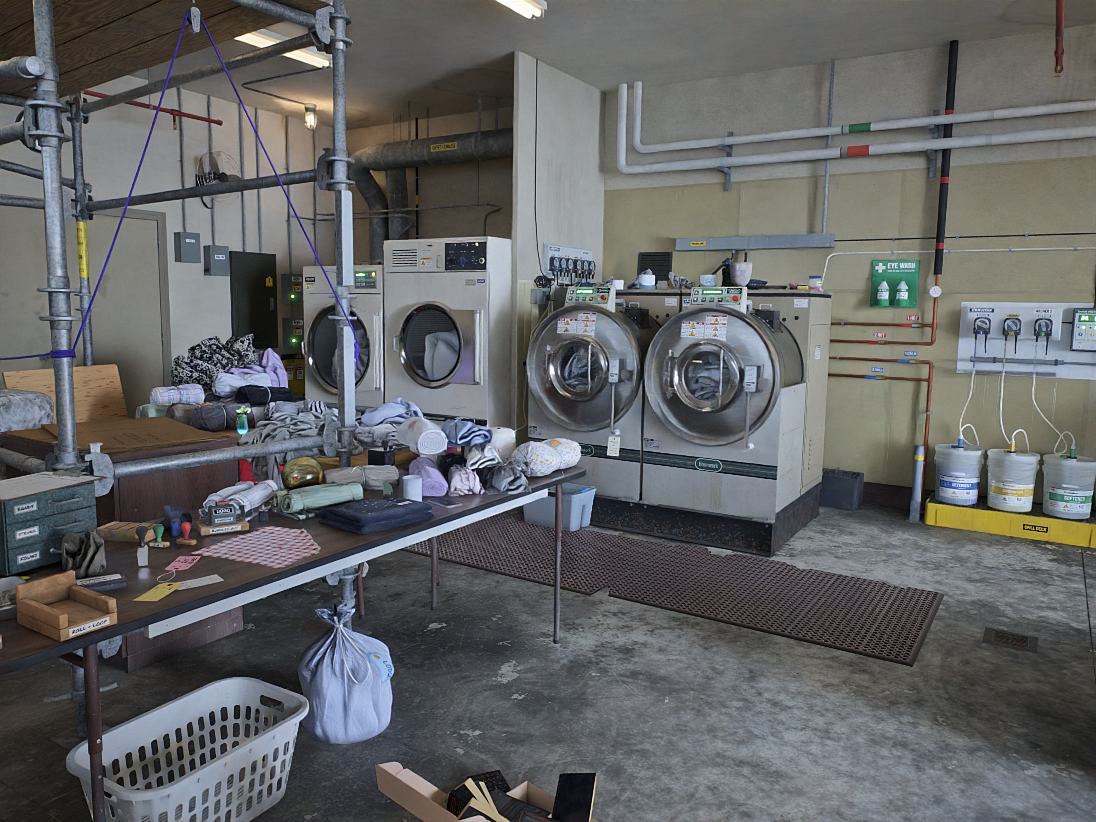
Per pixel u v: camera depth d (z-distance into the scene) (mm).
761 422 4754
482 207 7787
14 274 6036
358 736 2686
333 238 8664
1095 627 3776
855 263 6030
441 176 8015
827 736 2774
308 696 2679
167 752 2364
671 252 6782
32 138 2492
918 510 5597
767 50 5771
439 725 2807
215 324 7524
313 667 2668
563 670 3246
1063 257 5338
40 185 6151
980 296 5615
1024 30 5284
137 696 2980
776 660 3368
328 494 2736
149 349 6983
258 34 5456
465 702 2972
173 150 7043
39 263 6179
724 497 4958
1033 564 4710
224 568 2176
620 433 5299
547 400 5562
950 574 4507
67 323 2528
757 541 4867
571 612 3863
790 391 4876
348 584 3508
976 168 5556
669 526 5168
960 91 5569
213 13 3158
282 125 7995
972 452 5451
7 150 5942
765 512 4829
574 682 3144
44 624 1715
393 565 4517
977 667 3331
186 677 3136
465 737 2732
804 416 5199
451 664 3285
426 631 3612
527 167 6057
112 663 3238
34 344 6192
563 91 6403
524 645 3479
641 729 2801
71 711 2865
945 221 5633
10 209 5981
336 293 3358
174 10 3131
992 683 3189
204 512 2646
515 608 3903
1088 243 5259
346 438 3428
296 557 2277
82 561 2099
